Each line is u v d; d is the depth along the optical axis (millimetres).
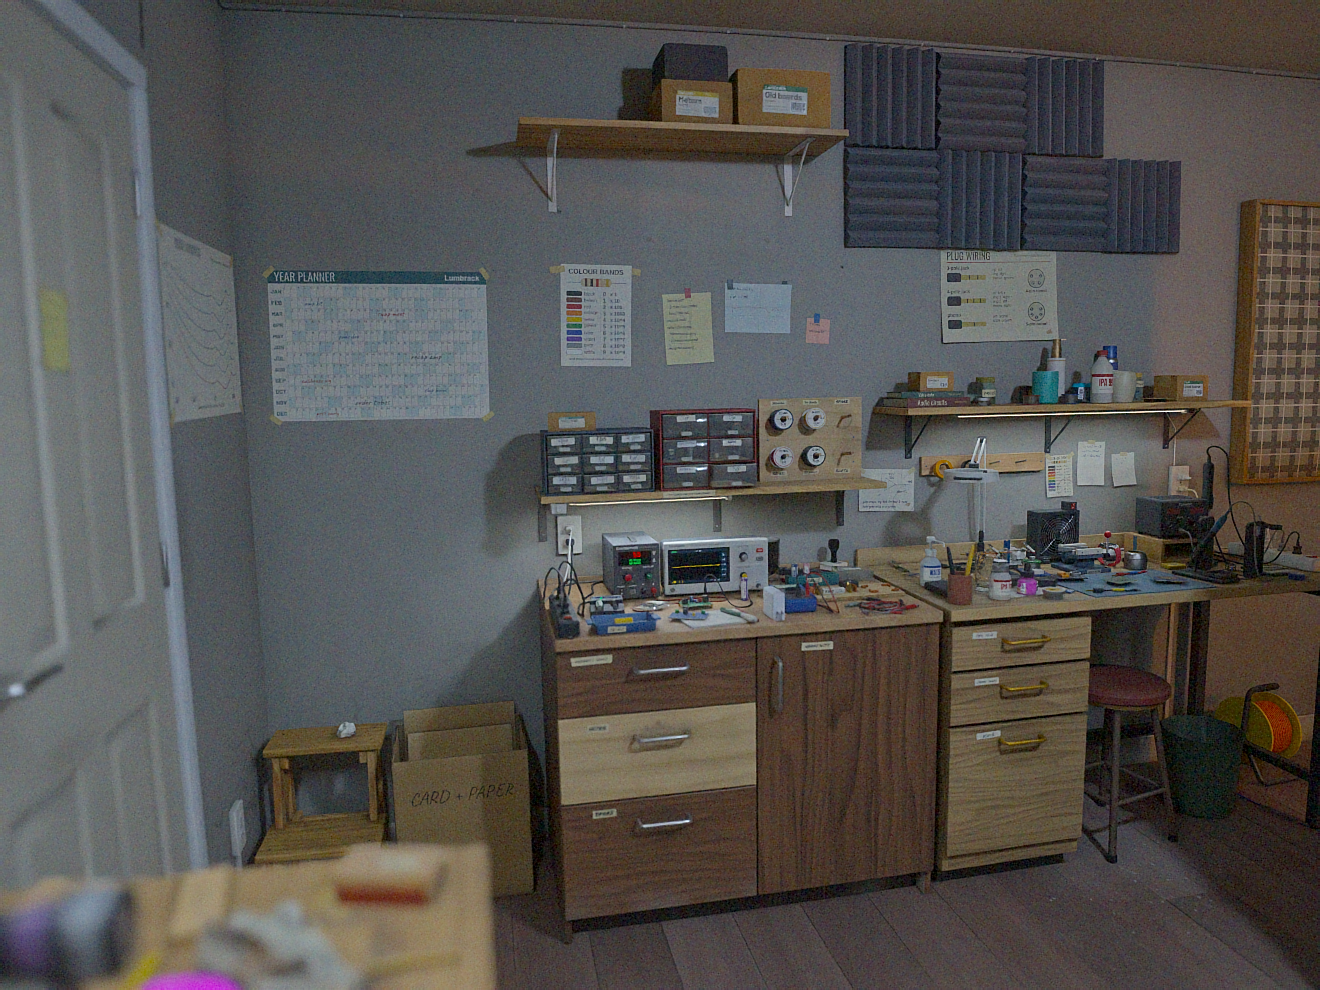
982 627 2339
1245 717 3020
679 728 2202
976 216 2811
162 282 1859
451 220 2545
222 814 2112
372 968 768
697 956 2171
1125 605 2401
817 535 2866
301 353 2503
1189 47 2816
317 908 883
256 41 2394
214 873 927
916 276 2839
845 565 2803
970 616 2310
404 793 2352
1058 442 3002
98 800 1455
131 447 1674
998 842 2420
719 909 2347
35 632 1286
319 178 2464
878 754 2318
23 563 1260
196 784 1898
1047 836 2450
